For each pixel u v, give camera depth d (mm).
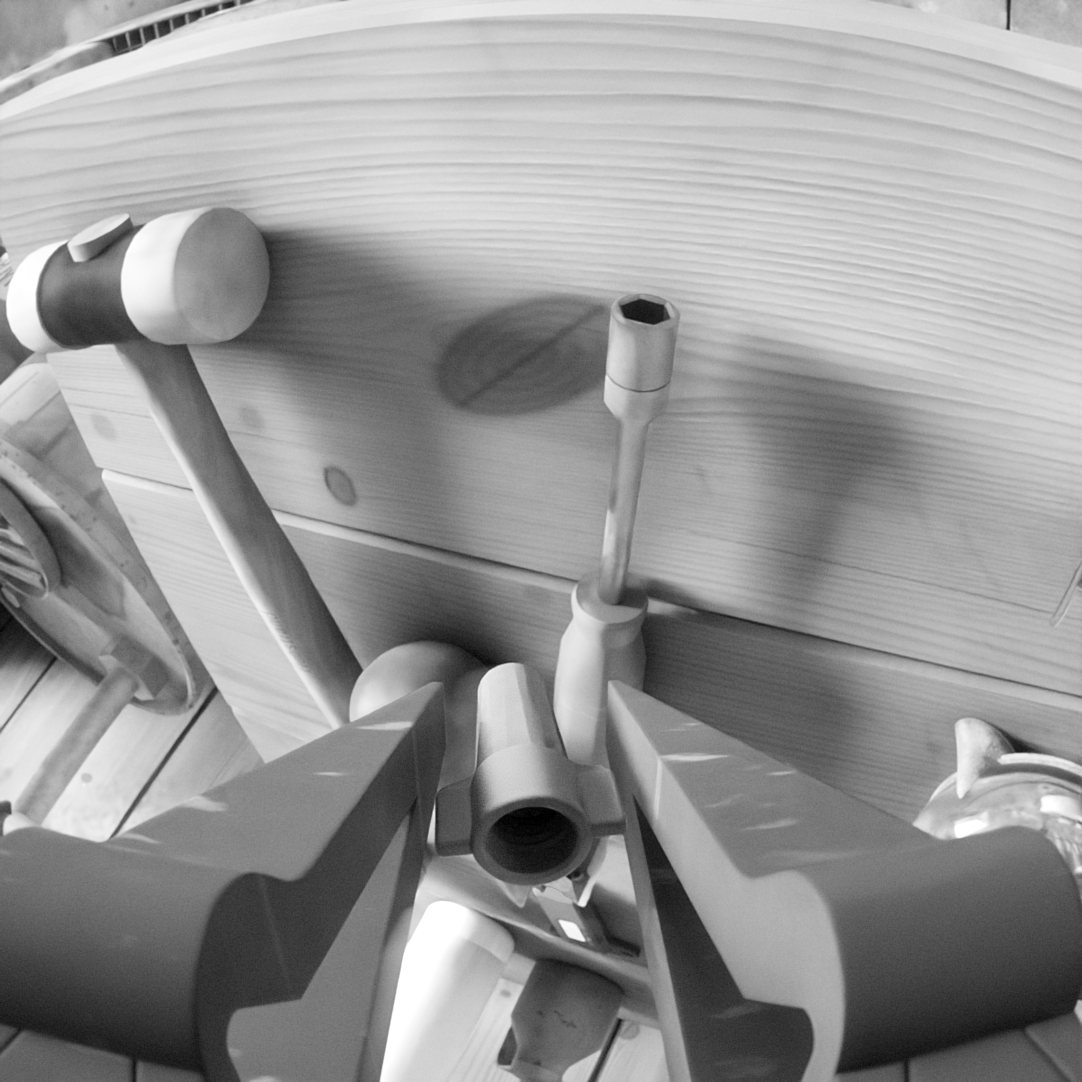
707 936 87
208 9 915
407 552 315
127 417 330
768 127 160
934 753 276
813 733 294
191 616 434
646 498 249
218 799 75
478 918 579
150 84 206
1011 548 207
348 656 361
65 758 664
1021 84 126
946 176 150
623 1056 659
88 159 236
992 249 156
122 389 318
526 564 292
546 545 281
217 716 972
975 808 233
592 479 253
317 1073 73
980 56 127
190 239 208
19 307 243
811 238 175
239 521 300
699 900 74
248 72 194
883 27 134
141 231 217
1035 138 133
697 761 87
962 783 244
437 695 113
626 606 261
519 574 300
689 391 217
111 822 870
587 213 193
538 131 182
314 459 299
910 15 150
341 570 341
